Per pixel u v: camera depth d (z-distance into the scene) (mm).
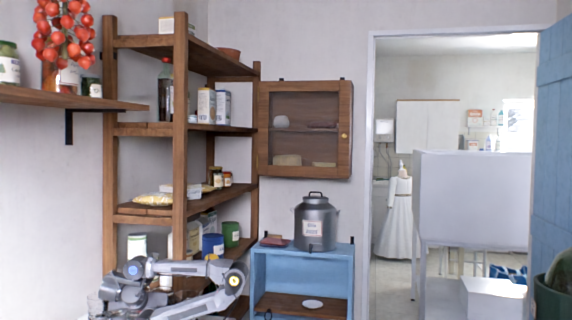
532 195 2437
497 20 2367
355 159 2557
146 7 2001
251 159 2638
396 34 2479
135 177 1944
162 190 1912
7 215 1275
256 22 2657
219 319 1504
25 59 1325
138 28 1938
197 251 2292
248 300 2588
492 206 2776
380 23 2499
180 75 1597
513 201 2745
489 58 6082
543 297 1299
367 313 2610
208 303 1144
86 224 1623
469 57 6137
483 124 6006
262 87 2372
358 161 2554
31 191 1361
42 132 1399
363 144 2544
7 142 1269
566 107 1975
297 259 2635
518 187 2735
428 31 2441
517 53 6004
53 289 1466
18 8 1296
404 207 5262
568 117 1952
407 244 5170
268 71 2651
